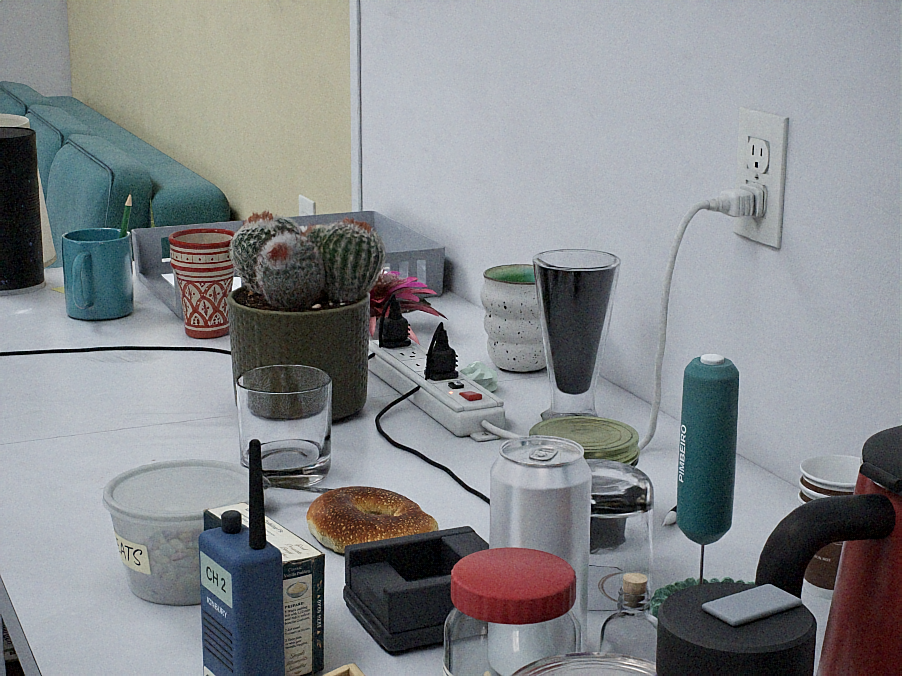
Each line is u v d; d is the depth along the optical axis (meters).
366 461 1.491
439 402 1.585
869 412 1.332
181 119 3.298
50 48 4.292
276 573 1.008
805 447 1.420
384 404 1.653
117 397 1.669
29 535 1.320
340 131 2.434
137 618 1.174
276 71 2.690
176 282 1.946
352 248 1.572
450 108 2.050
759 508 1.386
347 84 2.385
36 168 2.075
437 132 2.096
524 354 1.740
